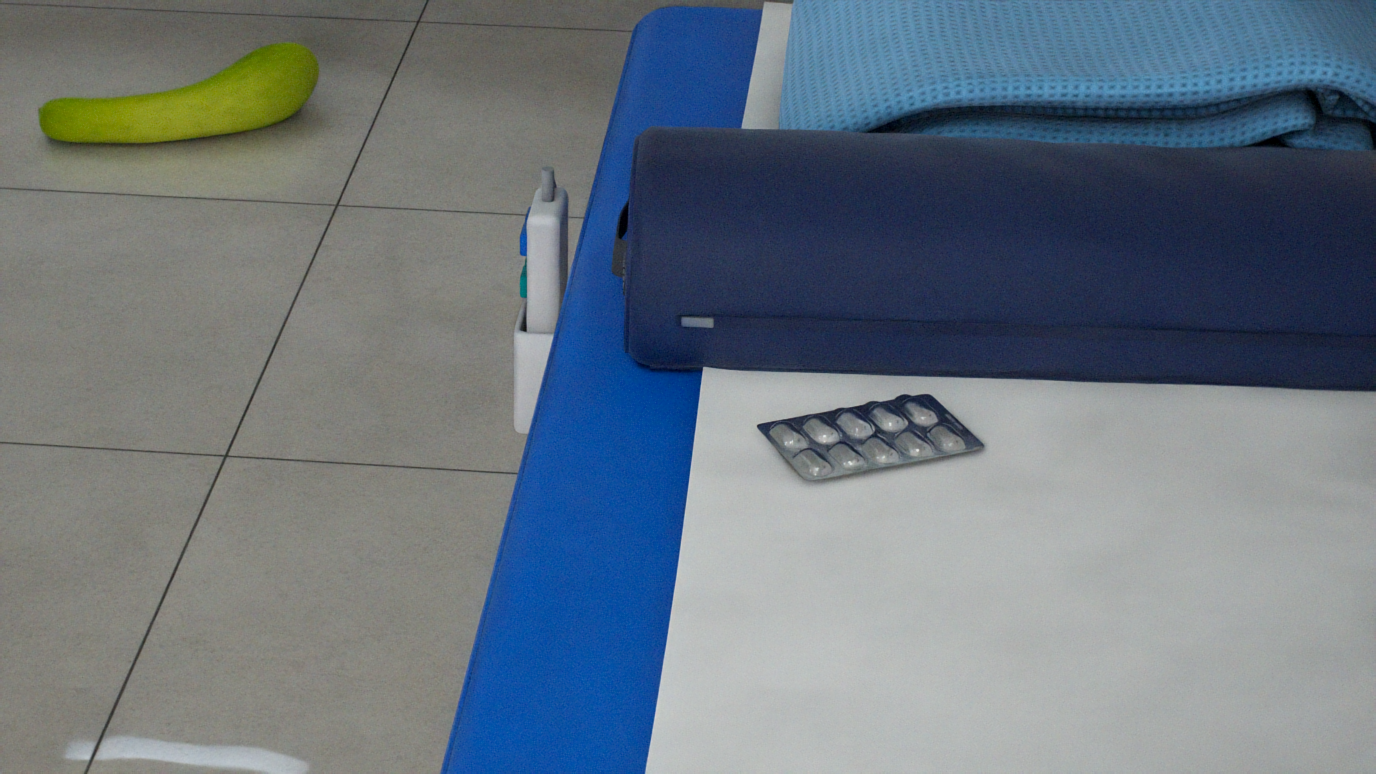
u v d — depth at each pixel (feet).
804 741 4.448
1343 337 5.401
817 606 4.787
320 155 11.811
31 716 8.281
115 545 9.111
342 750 8.136
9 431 9.762
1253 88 6.041
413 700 8.355
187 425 9.800
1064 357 5.456
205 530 9.192
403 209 11.347
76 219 11.261
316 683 8.431
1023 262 5.449
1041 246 5.461
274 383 10.068
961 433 5.283
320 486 9.439
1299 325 5.411
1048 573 4.873
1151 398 5.429
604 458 5.249
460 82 12.507
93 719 8.268
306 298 10.654
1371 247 5.433
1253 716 4.505
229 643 8.617
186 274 10.831
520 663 4.658
